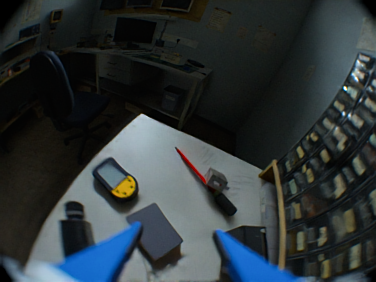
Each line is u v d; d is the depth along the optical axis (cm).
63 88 37.9
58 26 52.7
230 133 190.4
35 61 19.3
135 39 104.1
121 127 132.0
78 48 90.3
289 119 73.1
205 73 105.7
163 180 28.9
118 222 19.0
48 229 10.2
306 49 59.2
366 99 7.1
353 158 10.4
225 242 6.3
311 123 50.5
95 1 71.6
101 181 21.1
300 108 63.2
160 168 30.8
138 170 28.3
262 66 117.4
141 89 151.4
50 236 9.6
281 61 104.3
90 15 88.9
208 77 147.2
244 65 124.2
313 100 51.3
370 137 6.6
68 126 65.3
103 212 19.0
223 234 7.3
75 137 89.2
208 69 127.6
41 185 54.3
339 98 15.0
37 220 35.7
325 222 13.8
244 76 132.9
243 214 28.8
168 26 111.6
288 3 49.6
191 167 33.1
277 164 32.8
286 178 27.0
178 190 28.4
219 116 179.0
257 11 73.9
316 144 24.6
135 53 98.7
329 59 34.9
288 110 77.0
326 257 7.9
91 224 16.3
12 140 46.6
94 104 78.9
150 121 41.2
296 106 68.1
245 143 137.8
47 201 50.9
